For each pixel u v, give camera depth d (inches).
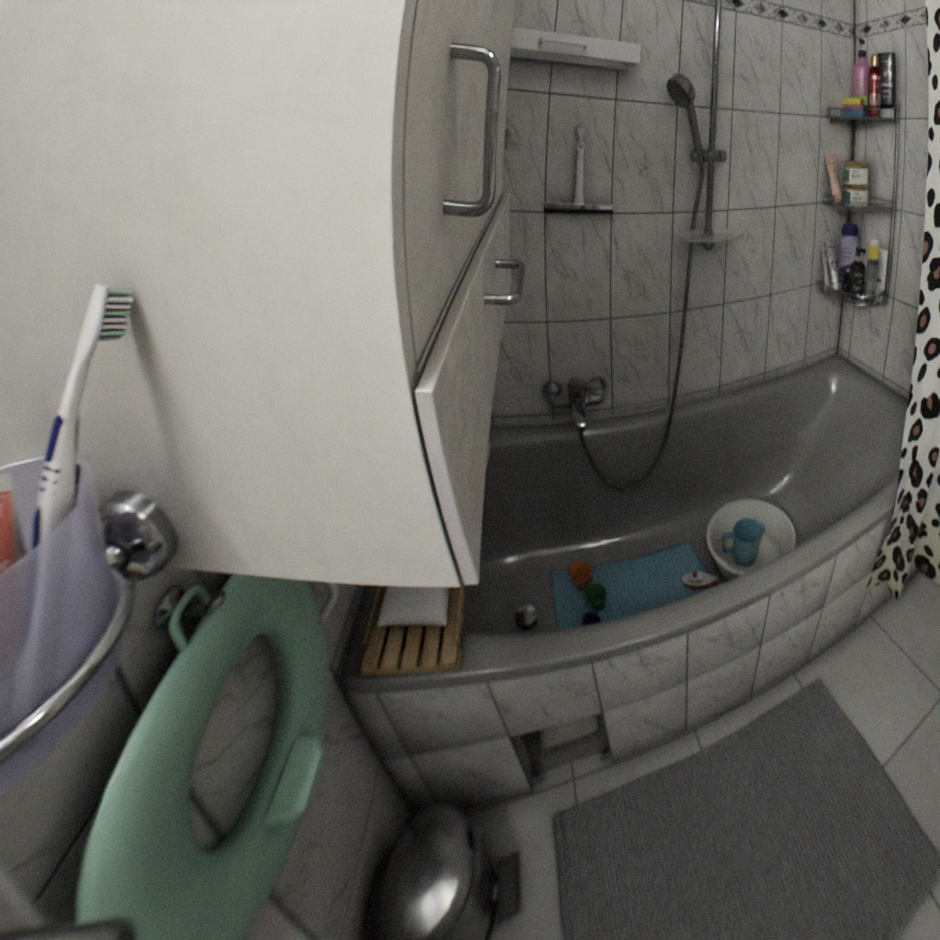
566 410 38.48
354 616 8.44
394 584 3.58
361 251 4.74
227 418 2.55
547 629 20.37
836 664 21.14
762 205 53.07
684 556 33.39
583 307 40.89
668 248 46.36
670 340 45.60
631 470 38.51
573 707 11.43
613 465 37.67
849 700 16.87
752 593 19.41
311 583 6.77
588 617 22.38
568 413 38.59
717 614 17.62
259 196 3.71
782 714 16.32
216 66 3.30
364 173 4.90
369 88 5.04
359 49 4.96
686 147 48.26
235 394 2.77
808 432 48.87
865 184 55.74
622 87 44.85
